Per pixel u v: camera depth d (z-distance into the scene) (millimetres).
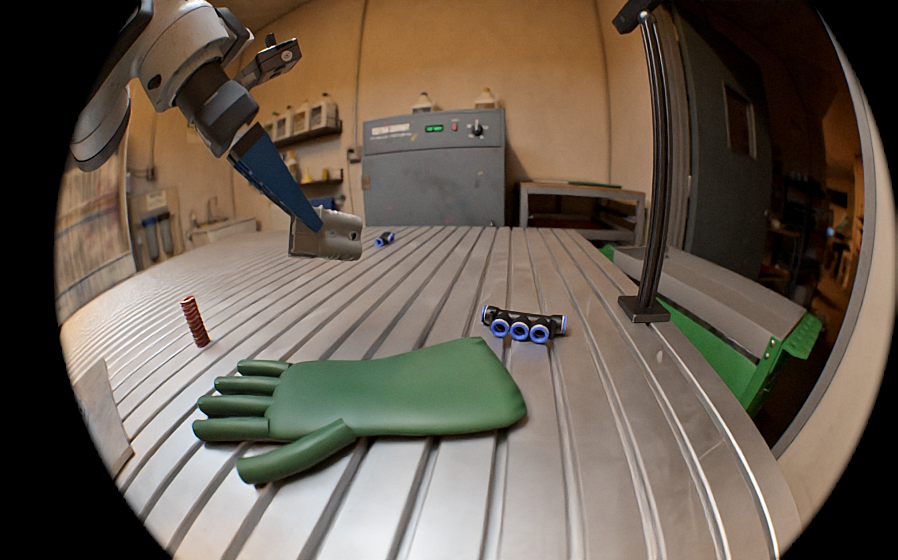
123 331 139
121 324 149
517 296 378
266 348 230
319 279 441
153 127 724
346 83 1563
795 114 947
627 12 214
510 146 1619
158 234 1031
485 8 1305
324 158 1758
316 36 1423
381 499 105
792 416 481
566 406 181
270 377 167
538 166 1638
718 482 75
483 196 1037
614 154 1479
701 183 869
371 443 156
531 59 1413
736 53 632
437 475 126
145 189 819
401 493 111
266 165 154
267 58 128
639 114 1071
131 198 670
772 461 57
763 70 940
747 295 547
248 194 1923
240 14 935
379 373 192
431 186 1046
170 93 67
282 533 61
